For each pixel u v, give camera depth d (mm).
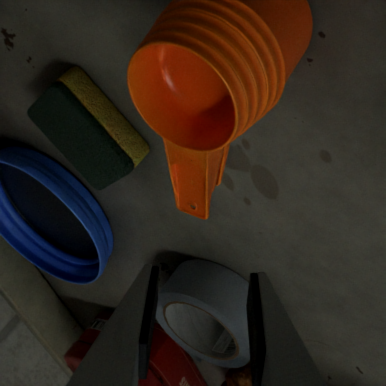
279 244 499
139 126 493
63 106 474
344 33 340
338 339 546
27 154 595
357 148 390
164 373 695
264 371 133
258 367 135
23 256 713
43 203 658
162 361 695
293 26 315
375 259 451
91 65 473
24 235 720
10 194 694
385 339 510
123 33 432
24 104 560
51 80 514
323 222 454
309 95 383
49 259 717
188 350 621
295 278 519
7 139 620
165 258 611
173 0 313
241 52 284
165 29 289
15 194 685
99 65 469
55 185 573
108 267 692
